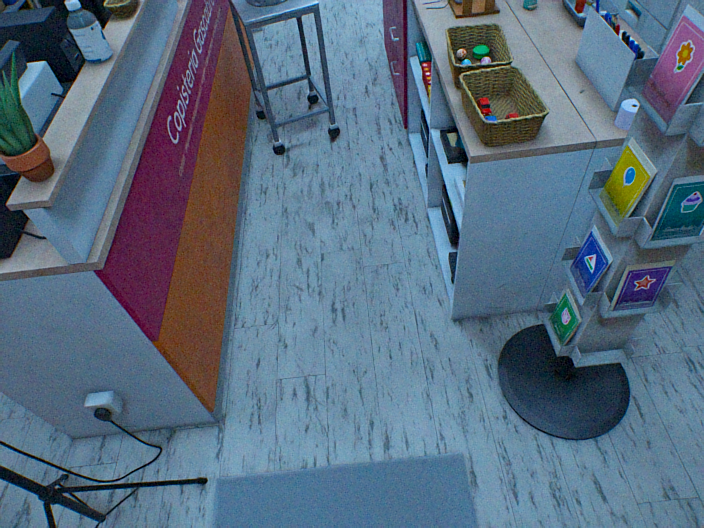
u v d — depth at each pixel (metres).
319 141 2.856
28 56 1.355
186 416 1.746
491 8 1.847
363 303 2.094
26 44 1.330
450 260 2.019
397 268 2.199
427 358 1.901
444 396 1.796
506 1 1.924
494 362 1.864
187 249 1.655
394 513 1.557
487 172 1.397
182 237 1.622
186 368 1.528
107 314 1.235
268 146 2.870
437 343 1.938
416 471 1.628
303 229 2.410
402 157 2.694
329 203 2.512
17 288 1.130
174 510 1.629
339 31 3.717
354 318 2.049
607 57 1.407
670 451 1.605
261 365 1.948
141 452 1.766
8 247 1.106
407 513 1.554
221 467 1.706
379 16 3.817
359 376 1.878
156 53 1.632
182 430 1.805
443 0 1.979
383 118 2.944
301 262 2.274
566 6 1.819
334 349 1.964
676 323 1.899
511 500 1.556
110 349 1.364
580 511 1.518
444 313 2.025
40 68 1.286
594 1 1.846
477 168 1.383
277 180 2.666
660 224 1.021
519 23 1.800
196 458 1.734
